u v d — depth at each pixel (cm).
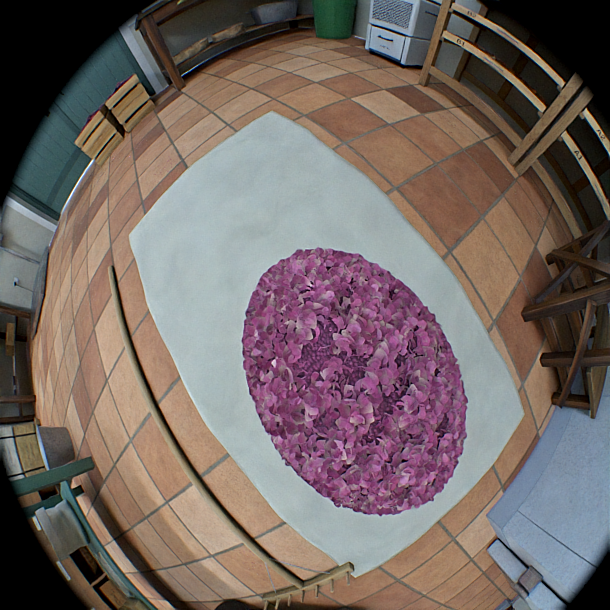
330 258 48.3
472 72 46.9
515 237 52.4
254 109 59.1
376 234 52.0
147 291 51.6
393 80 61.6
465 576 40.0
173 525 44.3
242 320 50.4
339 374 40.8
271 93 60.2
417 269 51.0
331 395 40.3
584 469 18.1
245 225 52.8
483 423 47.0
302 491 46.3
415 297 49.0
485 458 45.8
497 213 53.3
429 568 42.1
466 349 49.0
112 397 48.8
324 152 55.0
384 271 50.1
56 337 51.6
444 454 41.4
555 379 47.4
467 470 45.7
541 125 25.7
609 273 12.9
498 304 50.2
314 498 46.1
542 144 32.2
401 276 50.9
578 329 29.1
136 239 53.8
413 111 58.2
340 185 53.6
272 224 52.7
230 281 51.3
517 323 49.6
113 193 58.1
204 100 62.5
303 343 41.7
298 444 44.6
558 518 17.1
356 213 52.7
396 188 53.8
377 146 55.4
